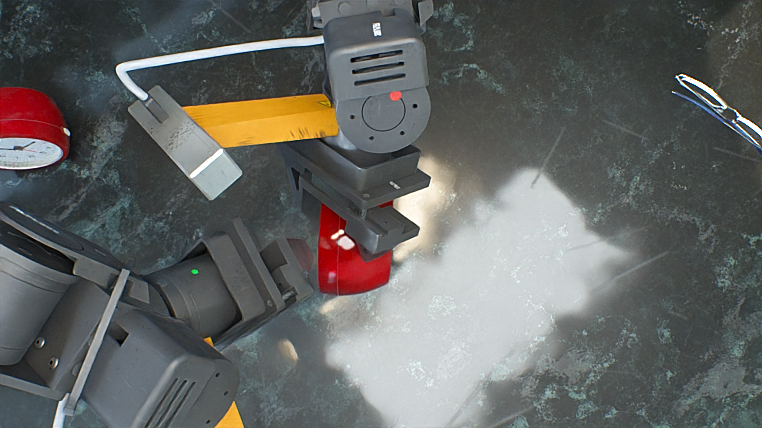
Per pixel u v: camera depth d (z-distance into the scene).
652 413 0.723
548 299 0.737
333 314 0.736
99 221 0.748
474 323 0.734
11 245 0.340
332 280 0.544
